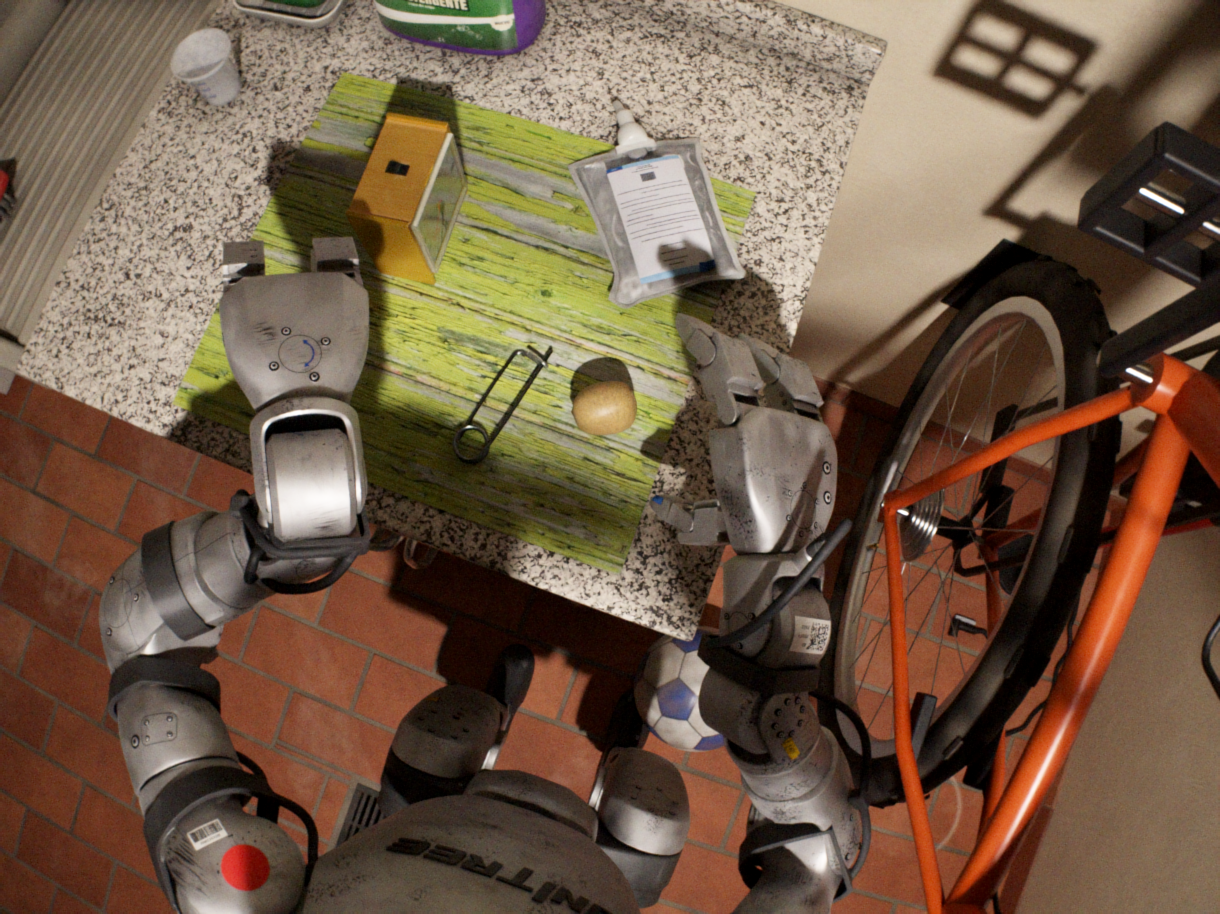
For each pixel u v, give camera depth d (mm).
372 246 610
